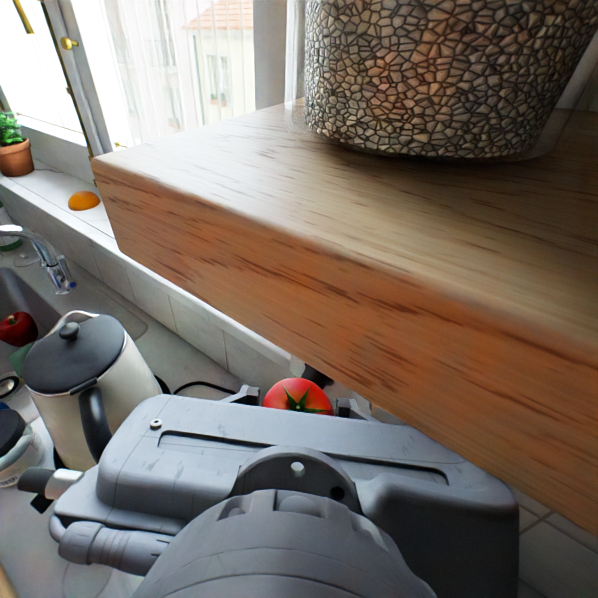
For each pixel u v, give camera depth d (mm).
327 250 59
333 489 136
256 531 76
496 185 83
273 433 169
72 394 350
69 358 379
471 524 117
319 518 82
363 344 64
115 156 101
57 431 386
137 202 93
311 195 77
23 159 925
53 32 637
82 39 601
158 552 113
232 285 83
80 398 358
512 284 50
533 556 349
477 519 117
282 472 133
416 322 54
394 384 64
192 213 79
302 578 64
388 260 55
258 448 159
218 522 84
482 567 116
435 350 54
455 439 61
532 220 68
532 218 68
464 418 57
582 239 61
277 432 170
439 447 168
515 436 53
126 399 413
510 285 50
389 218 68
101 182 101
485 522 117
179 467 138
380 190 80
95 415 339
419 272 53
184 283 99
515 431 52
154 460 141
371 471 149
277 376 506
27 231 675
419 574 118
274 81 271
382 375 65
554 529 314
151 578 77
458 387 55
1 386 747
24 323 812
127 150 106
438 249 58
